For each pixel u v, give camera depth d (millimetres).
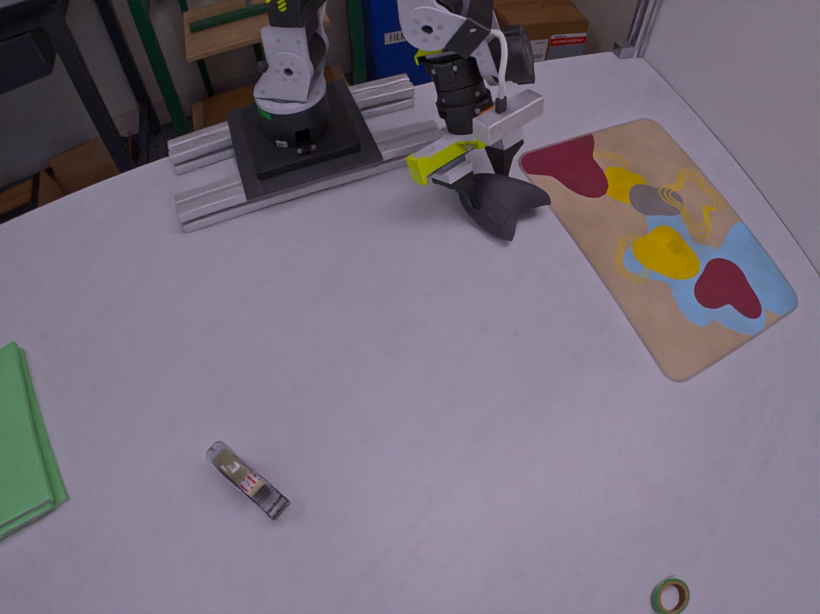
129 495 548
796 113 637
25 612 473
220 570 514
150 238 714
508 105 566
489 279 682
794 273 693
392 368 625
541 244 708
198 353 632
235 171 770
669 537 528
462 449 581
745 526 528
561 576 514
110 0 1389
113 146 1284
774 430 582
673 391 610
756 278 687
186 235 715
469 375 622
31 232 725
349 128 724
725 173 783
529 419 596
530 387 614
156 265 692
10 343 604
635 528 535
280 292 672
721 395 606
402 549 530
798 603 479
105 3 1364
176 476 561
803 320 656
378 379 619
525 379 619
